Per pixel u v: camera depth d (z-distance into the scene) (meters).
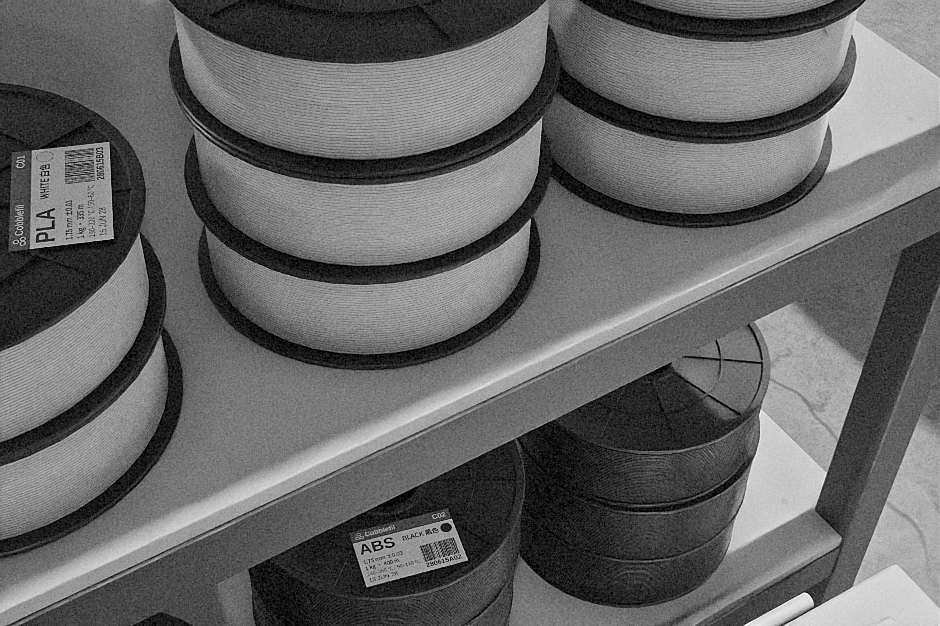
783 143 0.797
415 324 0.722
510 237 0.707
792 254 0.818
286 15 0.612
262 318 0.737
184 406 0.711
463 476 0.958
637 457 0.983
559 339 0.750
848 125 0.892
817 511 1.191
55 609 0.639
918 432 1.992
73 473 0.640
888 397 1.049
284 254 0.690
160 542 0.655
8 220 0.611
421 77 0.609
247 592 1.122
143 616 0.681
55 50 0.932
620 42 0.755
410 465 0.729
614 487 1.012
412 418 0.708
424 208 0.663
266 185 0.660
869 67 0.939
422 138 0.634
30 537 0.647
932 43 2.701
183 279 0.777
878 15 2.767
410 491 1.000
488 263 0.723
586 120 0.804
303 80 0.607
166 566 0.666
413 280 0.699
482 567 0.912
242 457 0.688
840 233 0.835
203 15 0.608
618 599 1.112
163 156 0.855
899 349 1.017
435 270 0.686
